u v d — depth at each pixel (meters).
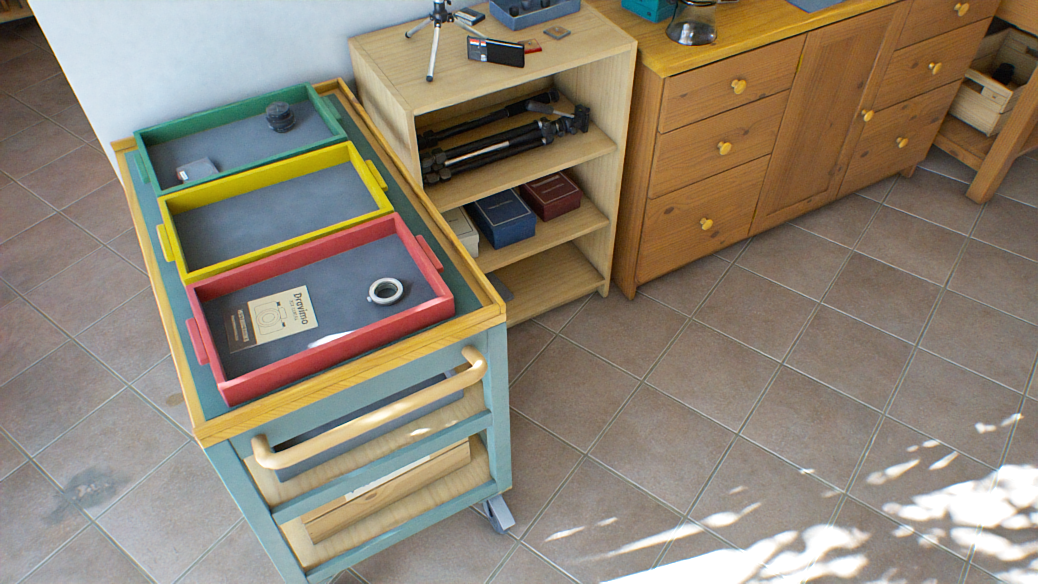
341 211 1.478
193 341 1.204
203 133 1.666
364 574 1.793
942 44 2.281
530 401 2.132
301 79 1.802
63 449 2.040
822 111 2.211
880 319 2.330
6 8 3.468
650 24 1.888
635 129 1.994
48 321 2.362
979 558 1.804
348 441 1.446
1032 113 2.412
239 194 1.517
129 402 2.145
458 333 1.276
